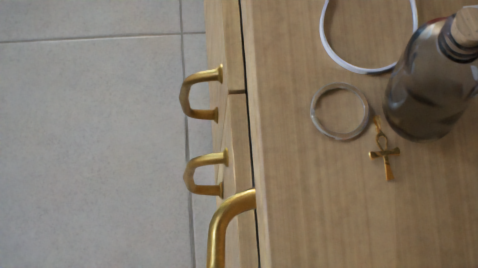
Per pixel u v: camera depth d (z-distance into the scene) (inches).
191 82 41.64
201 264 53.04
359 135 18.99
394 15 19.86
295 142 18.87
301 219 18.39
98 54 56.63
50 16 57.24
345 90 19.27
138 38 57.08
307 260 18.14
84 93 55.81
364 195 18.60
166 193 54.20
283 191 18.54
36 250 52.75
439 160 18.91
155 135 55.24
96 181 54.20
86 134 55.03
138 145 55.00
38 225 53.20
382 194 18.63
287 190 18.55
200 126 55.56
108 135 55.09
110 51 56.73
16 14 57.17
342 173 18.72
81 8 57.51
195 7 57.92
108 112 55.53
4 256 52.53
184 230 53.59
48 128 55.02
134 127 55.33
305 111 19.08
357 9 19.86
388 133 19.03
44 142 54.74
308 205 18.48
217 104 46.06
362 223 18.43
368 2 19.92
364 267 18.15
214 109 46.03
